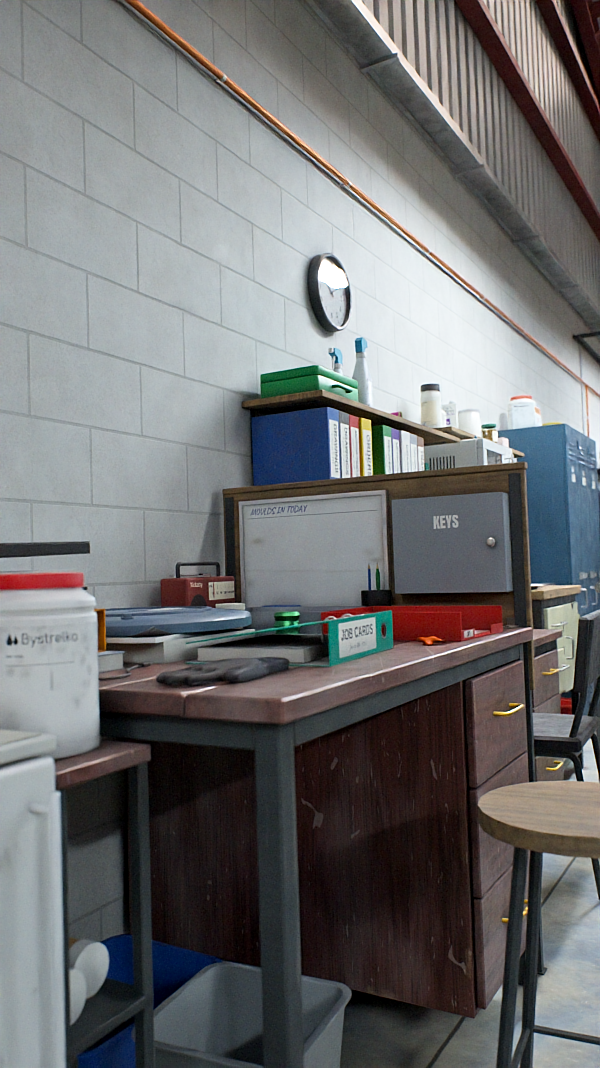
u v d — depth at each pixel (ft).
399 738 5.855
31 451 6.533
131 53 7.812
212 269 8.774
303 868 6.206
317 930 6.139
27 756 3.182
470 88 17.240
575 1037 4.820
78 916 6.717
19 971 3.089
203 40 8.838
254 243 9.516
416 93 13.291
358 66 12.228
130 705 3.916
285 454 8.990
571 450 16.197
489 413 16.935
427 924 5.726
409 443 10.627
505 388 18.021
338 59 11.657
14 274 6.473
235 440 8.988
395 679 4.522
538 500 16.028
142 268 7.796
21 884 3.117
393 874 5.856
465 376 15.742
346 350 11.424
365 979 5.943
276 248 9.935
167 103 8.248
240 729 3.692
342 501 7.897
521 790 4.818
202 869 6.652
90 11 7.358
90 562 7.027
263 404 8.982
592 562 17.418
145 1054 3.722
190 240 8.465
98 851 6.943
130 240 7.669
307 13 10.919
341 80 11.707
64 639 3.603
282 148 10.177
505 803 4.569
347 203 11.679
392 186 13.118
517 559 7.104
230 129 9.202
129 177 7.700
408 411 13.231
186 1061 4.136
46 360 6.714
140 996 3.735
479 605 7.271
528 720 7.031
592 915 8.056
